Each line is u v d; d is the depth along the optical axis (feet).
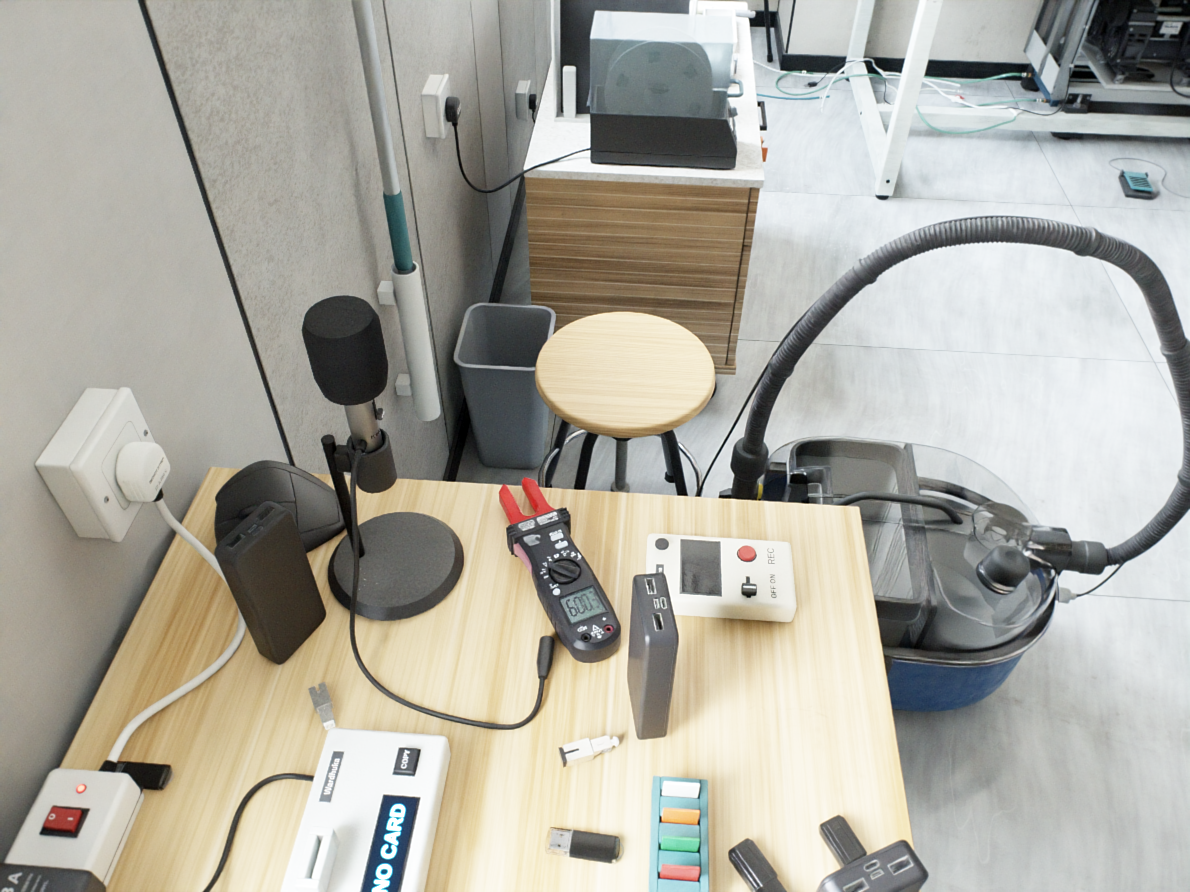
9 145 1.953
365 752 2.102
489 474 6.839
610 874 2.016
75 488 2.138
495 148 7.853
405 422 5.388
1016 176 9.928
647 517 2.722
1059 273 8.686
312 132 3.665
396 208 4.318
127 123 2.383
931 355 7.836
